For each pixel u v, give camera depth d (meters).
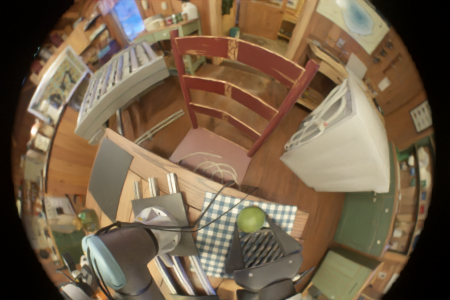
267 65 0.195
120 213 0.255
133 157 0.303
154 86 1.313
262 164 1.062
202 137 0.645
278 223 0.255
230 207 0.270
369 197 0.480
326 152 0.530
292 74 0.174
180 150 0.627
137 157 0.304
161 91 1.326
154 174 0.291
